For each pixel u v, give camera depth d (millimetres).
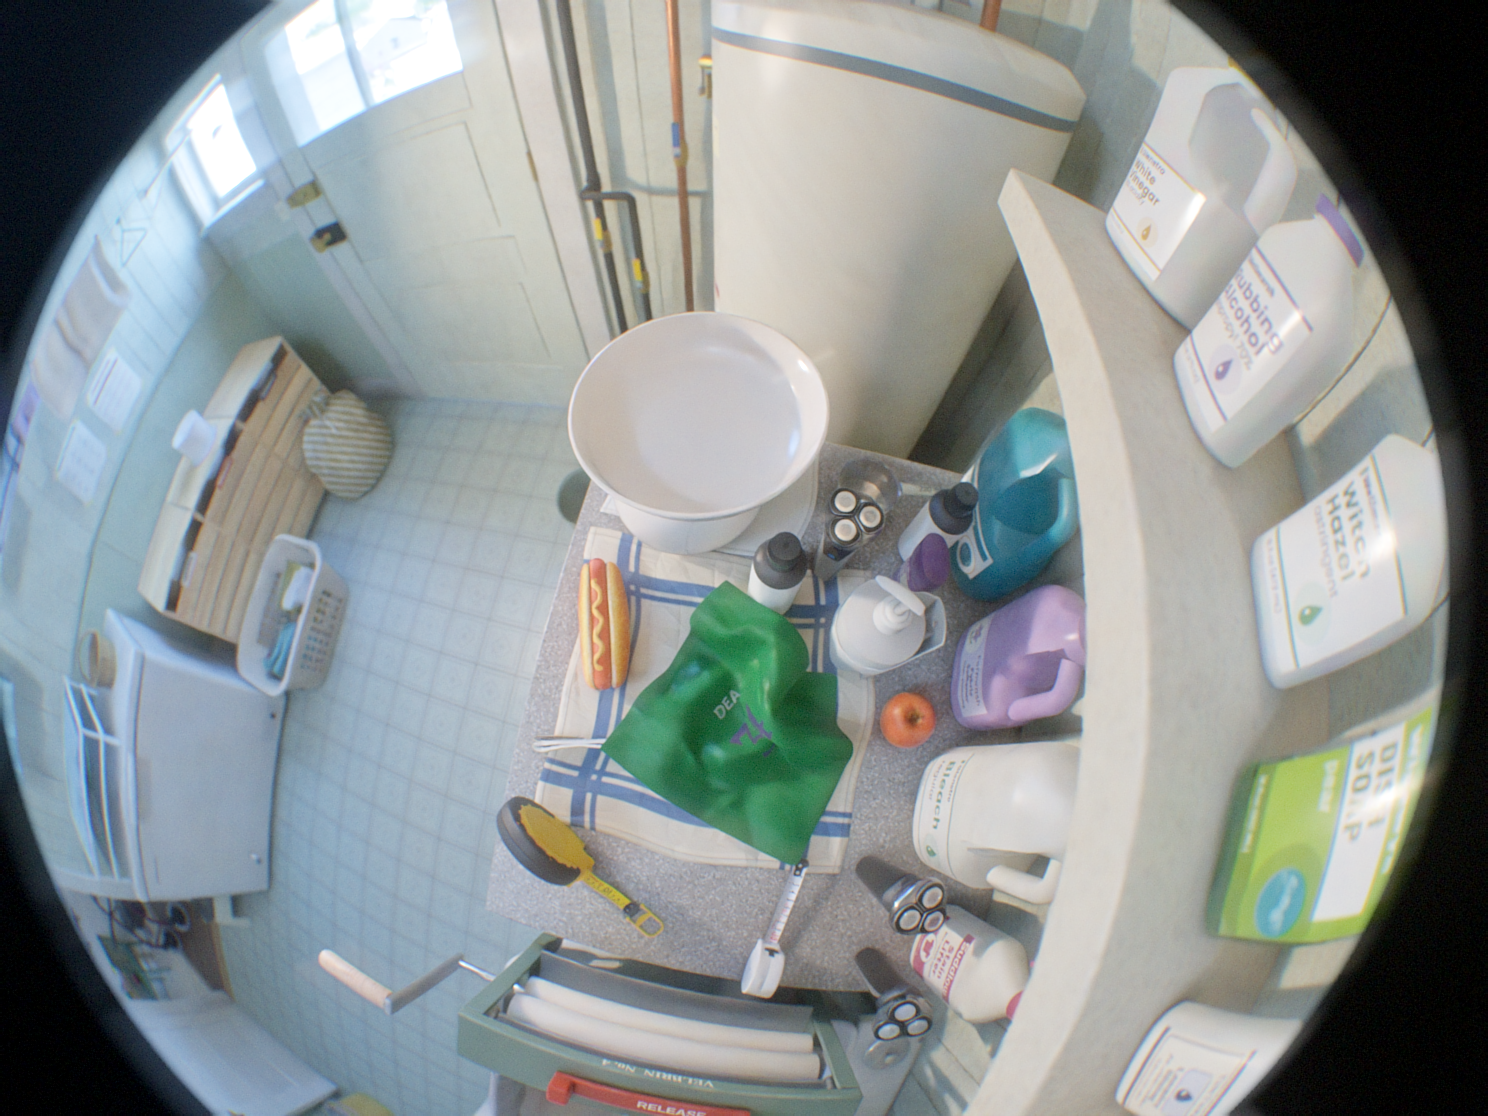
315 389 1454
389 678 1473
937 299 509
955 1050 380
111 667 582
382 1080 905
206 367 1035
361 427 1518
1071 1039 85
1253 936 55
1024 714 427
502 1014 350
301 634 1267
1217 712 119
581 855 480
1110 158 317
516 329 1388
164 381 821
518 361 1554
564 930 481
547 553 1605
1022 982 282
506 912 485
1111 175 331
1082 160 386
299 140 535
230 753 1070
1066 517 403
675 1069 332
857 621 464
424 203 886
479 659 1496
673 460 477
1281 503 149
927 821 473
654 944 478
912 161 334
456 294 1239
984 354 850
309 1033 922
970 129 278
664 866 509
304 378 1373
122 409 624
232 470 1126
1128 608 143
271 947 1067
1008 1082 95
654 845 516
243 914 1096
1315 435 131
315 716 1422
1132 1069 65
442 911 1231
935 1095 349
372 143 653
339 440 1438
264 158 521
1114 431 160
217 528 1102
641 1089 278
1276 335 82
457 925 1218
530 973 447
